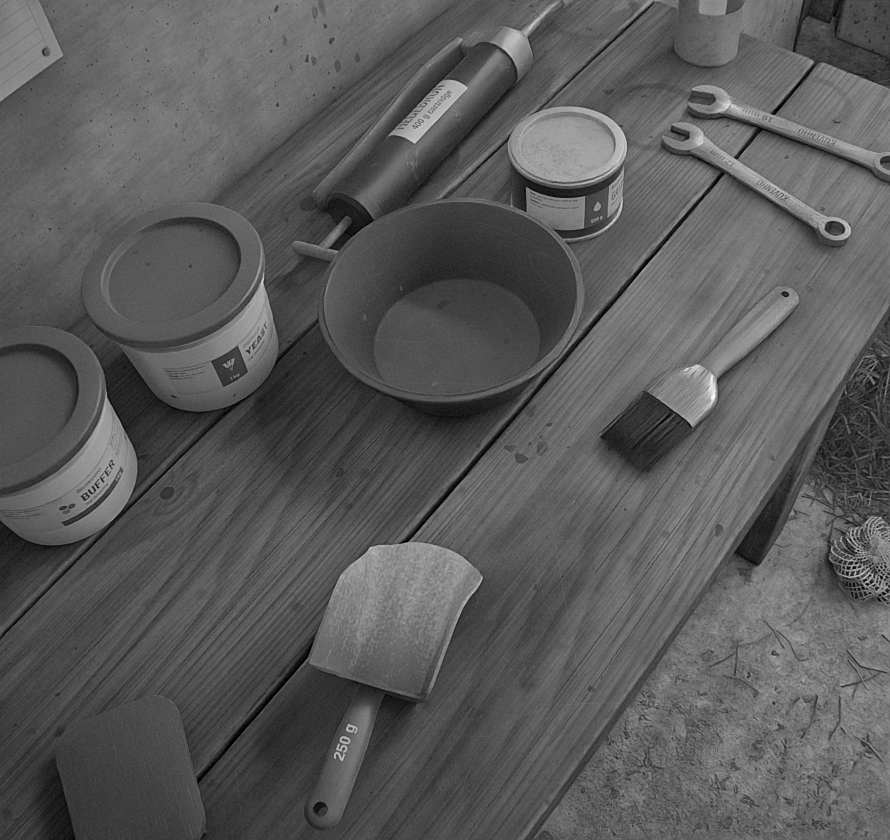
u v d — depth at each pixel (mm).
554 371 827
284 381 828
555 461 768
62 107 761
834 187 907
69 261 848
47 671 700
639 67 1018
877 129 946
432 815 629
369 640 696
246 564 737
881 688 1492
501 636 693
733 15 963
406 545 734
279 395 820
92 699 686
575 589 709
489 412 796
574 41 1049
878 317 822
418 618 702
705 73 1007
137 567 742
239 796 644
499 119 987
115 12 756
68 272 853
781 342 814
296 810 636
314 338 850
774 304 817
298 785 645
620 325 835
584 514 741
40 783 655
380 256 832
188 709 679
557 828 1419
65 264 846
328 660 656
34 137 754
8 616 726
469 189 935
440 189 938
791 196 894
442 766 646
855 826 1384
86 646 709
